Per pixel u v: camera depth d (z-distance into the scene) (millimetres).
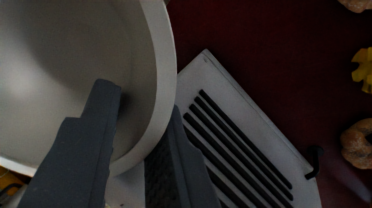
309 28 235
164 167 66
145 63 72
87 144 51
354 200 348
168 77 64
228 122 223
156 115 72
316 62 252
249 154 217
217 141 196
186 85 210
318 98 276
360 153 267
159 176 69
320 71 256
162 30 58
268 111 316
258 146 248
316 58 250
